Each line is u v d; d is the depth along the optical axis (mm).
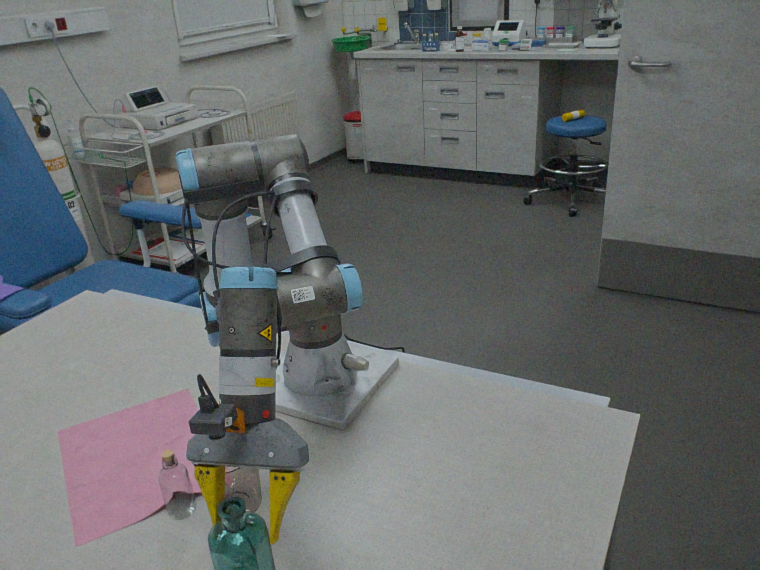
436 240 3809
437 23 4915
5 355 1308
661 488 1974
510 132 4403
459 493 896
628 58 2673
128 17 3503
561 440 979
